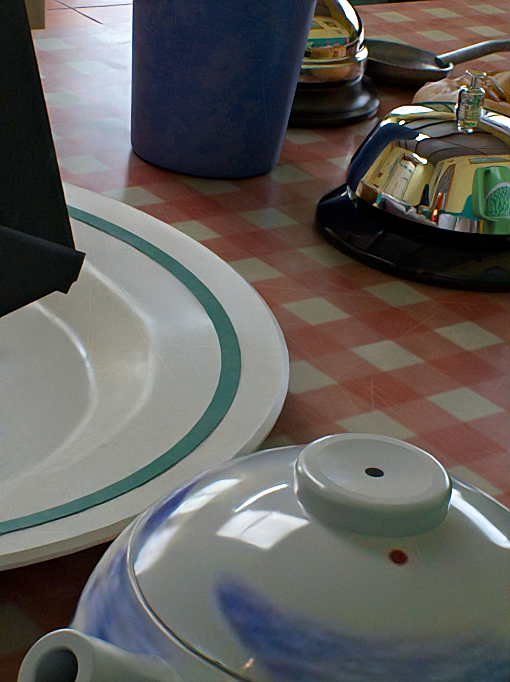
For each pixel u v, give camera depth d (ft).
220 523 0.804
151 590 0.794
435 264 1.687
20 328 1.452
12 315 1.473
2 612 1.104
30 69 0.242
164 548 0.809
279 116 1.884
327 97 2.110
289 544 0.782
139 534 0.836
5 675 1.045
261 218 1.795
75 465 1.185
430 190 1.688
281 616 0.757
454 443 1.395
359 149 1.778
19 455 1.259
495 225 1.690
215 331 1.394
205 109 1.837
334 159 1.997
